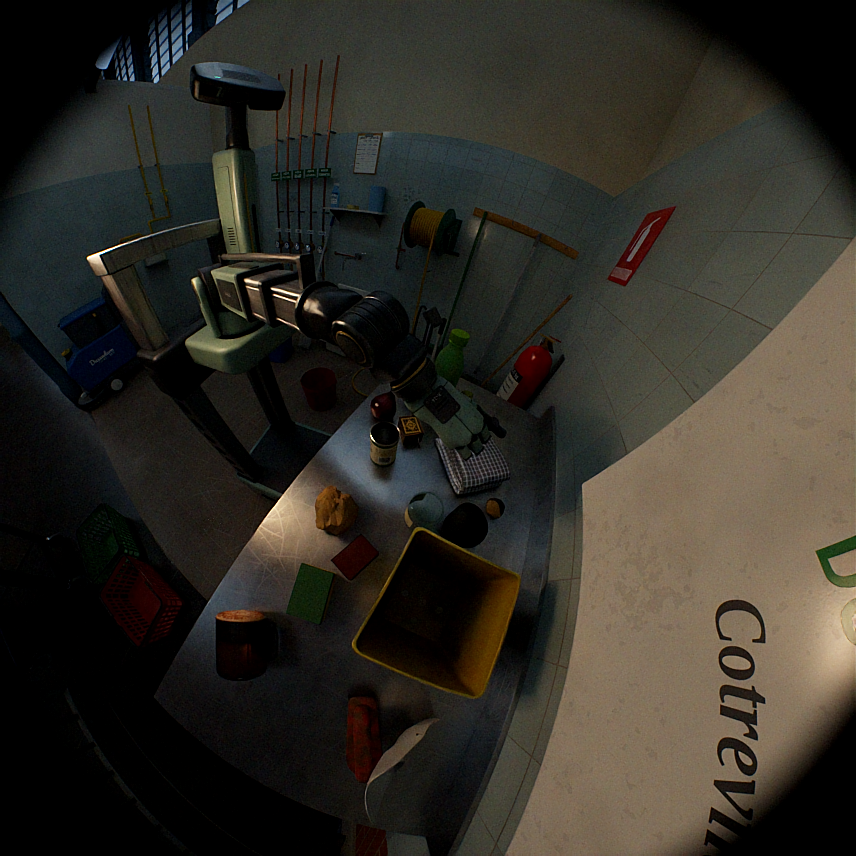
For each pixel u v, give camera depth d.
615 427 0.376
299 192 1.143
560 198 0.819
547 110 0.440
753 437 0.053
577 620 0.123
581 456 0.462
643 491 0.127
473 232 1.191
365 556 0.349
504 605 0.271
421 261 1.477
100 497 0.618
